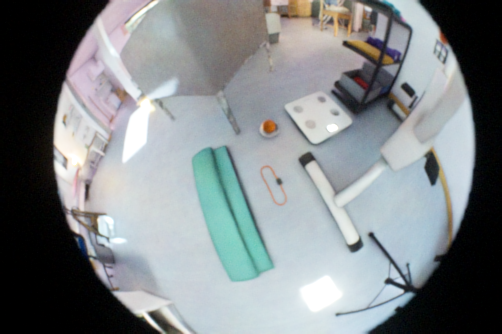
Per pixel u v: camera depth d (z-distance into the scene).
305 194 0.515
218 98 0.484
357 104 0.609
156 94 0.552
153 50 0.265
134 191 0.643
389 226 0.342
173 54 0.284
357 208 0.436
